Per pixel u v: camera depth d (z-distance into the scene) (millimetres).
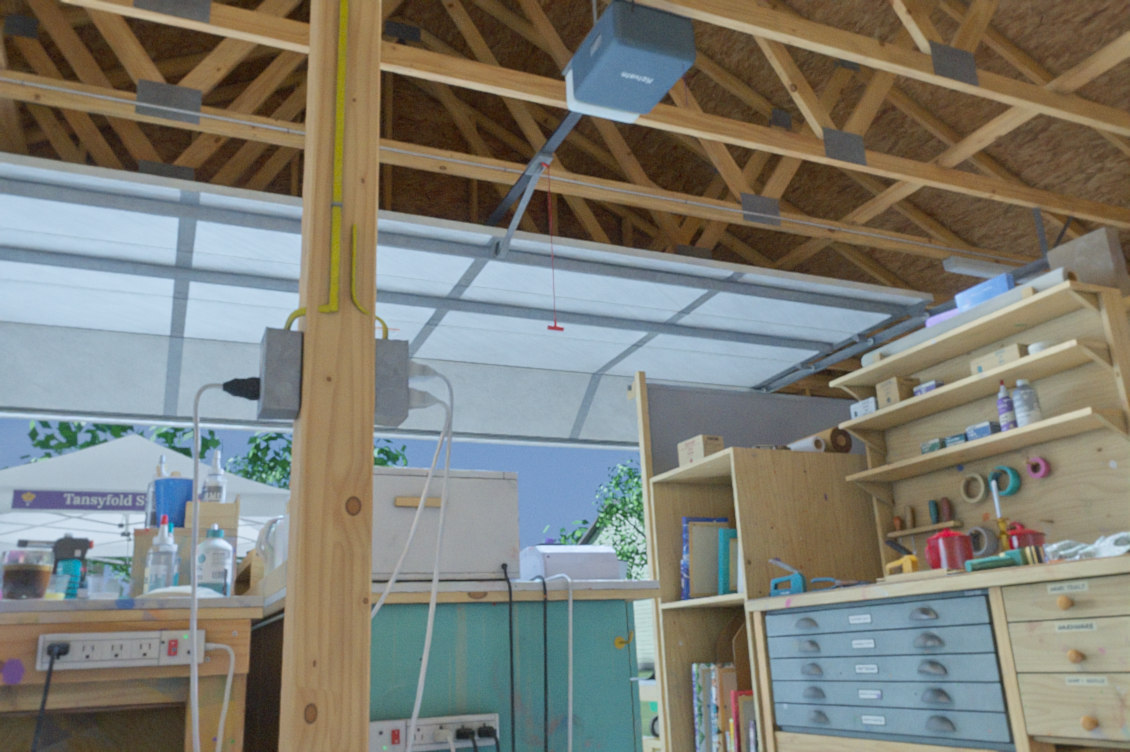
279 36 2982
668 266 4283
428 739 1582
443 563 1713
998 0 3631
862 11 4832
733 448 3471
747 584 3324
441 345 5142
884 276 6413
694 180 6425
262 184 5398
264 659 1993
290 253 3954
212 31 2923
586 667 1768
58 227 3631
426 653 1249
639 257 4175
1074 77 3529
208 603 1514
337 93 1258
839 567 3512
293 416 1163
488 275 4277
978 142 3962
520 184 3701
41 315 4451
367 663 1068
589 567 1909
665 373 5844
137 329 4683
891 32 4871
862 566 3557
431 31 6172
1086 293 2788
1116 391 2802
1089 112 3664
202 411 5113
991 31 4609
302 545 1076
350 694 1051
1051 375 3009
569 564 1896
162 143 5697
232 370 5017
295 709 1023
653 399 4284
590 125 6356
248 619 1534
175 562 1977
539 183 3973
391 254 4014
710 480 4039
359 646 1070
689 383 6054
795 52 5208
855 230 4679
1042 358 2819
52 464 7643
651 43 2692
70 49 3930
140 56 3410
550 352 5350
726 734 3536
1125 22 4357
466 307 4552
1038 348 2876
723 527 3985
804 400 4653
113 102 3319
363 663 1066
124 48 3394
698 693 3694
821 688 2917
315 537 1085
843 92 5314
